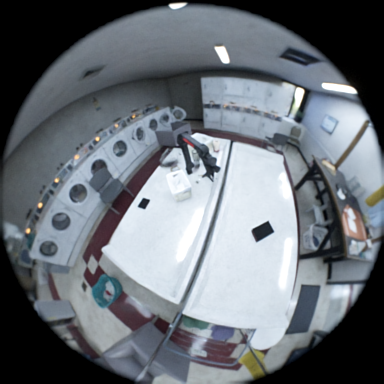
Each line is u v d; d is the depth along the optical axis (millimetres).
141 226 803
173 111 2925
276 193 827
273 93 1545
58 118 731
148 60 836
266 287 436
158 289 471
